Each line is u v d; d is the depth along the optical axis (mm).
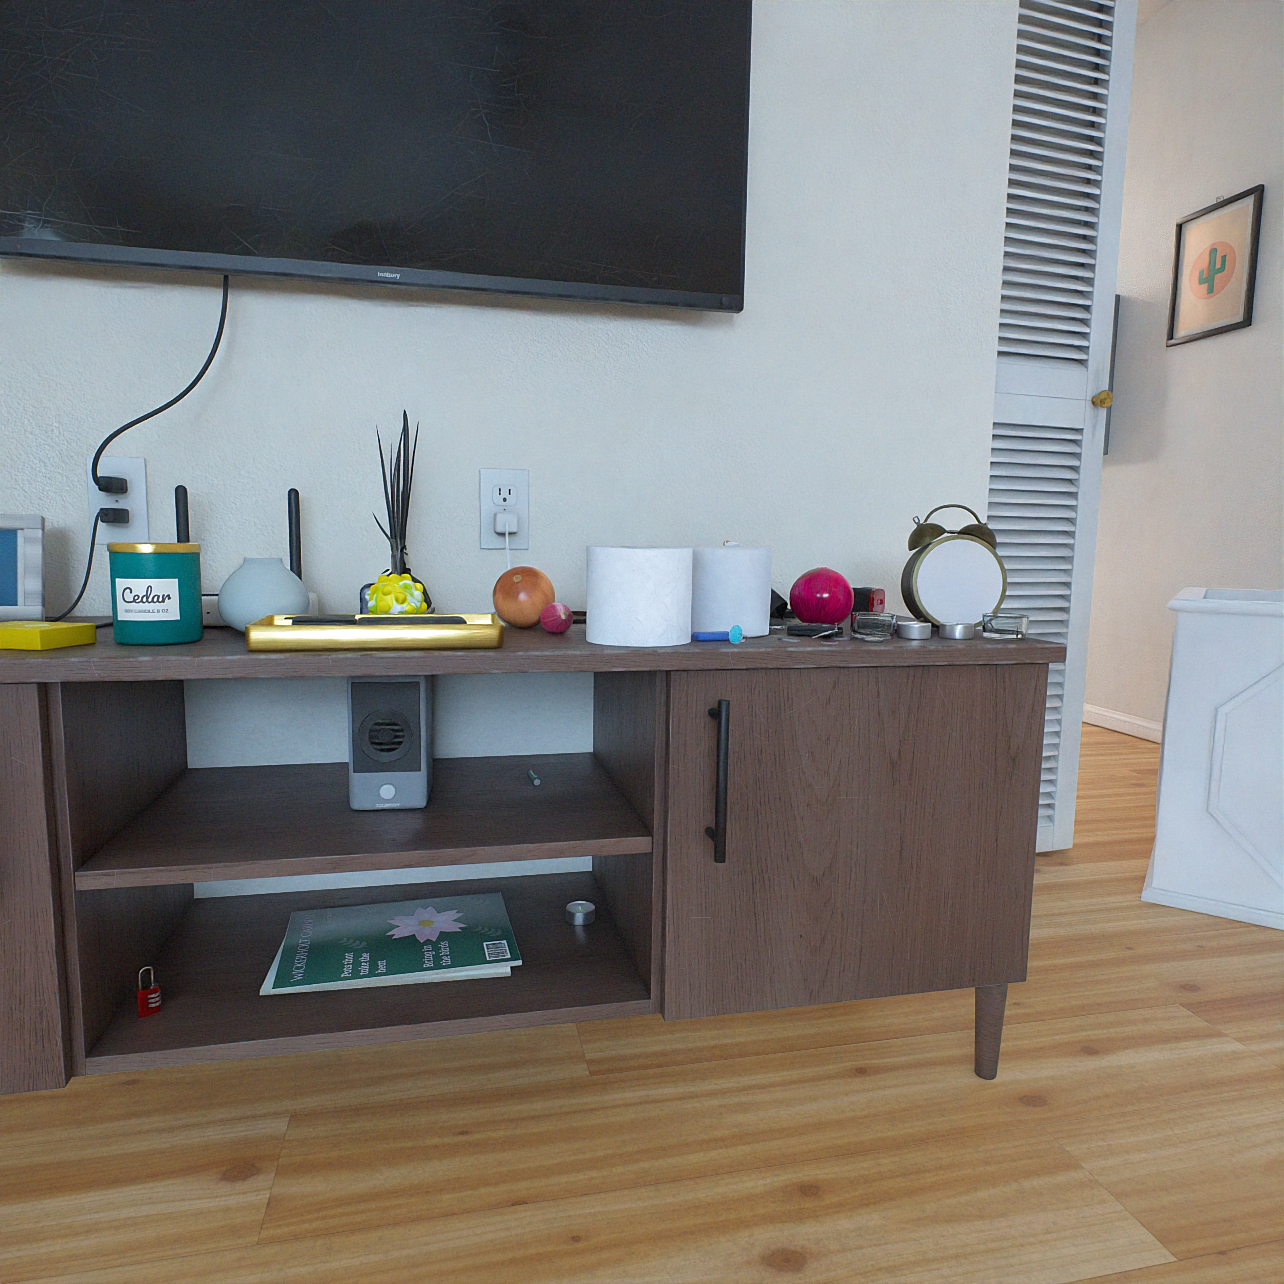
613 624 898
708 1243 820
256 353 1150
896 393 1355
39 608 1032
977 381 1383
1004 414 1679
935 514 1395
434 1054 1114
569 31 1121
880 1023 1201
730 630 929
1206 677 1553
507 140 1121
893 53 1289
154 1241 814
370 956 1017
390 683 987
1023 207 1640
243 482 1166
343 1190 880
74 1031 827
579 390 1248
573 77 1129
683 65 1157
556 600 1278
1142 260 2987
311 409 1173
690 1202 871
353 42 1068
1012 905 1019
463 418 1218
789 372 1313
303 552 1193
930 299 1349
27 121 1005
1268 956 1415
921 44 1297
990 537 1080
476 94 1106
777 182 1274
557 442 1250
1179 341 2823
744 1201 873
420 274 1118
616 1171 912
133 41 1018
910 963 998
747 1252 811
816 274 1304
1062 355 1710
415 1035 901
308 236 1083
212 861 844
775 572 1347
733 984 952
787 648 906
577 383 1246
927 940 999
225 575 1175
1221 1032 1191
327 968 988
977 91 1324
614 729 1136
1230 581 2670
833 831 956
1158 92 2912
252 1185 885
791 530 1345
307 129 1069
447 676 1241
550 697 1277
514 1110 1007
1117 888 1687
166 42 1025
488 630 855
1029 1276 789
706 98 1169
